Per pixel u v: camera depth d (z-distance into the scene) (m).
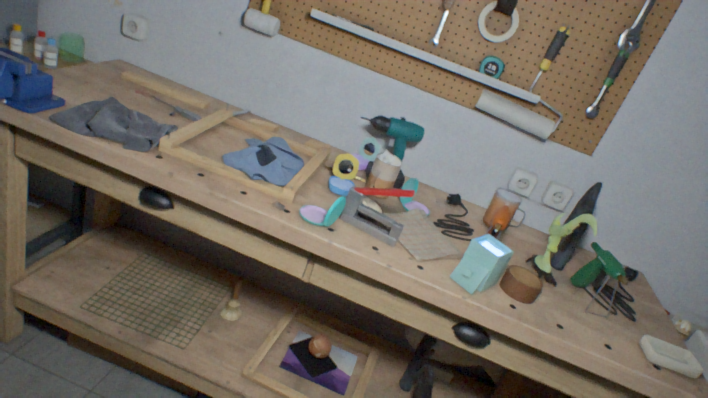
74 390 1.611
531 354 1.227
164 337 1.603
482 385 1.901
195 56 1.739
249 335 1.732
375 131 1.690
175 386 1.729
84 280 1.704
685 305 1.669
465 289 1.179
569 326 1.193
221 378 1.537
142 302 1.701
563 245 1.424
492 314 1.146
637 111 1.479
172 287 1.813
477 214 1.625
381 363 1.825
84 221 2.146
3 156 1.365
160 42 1.750
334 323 1.934
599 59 1.431
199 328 1.683
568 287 1.375
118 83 1.599
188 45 1.730
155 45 1.759
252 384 1.555
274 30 1.555
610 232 1.634
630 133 1.506
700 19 1.357
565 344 1.132
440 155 1.669
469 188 1.689
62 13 1.796
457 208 1.614
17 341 1.697
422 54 1.445
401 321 1.279
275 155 1.399
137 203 1.333
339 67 1.636
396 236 1.236
